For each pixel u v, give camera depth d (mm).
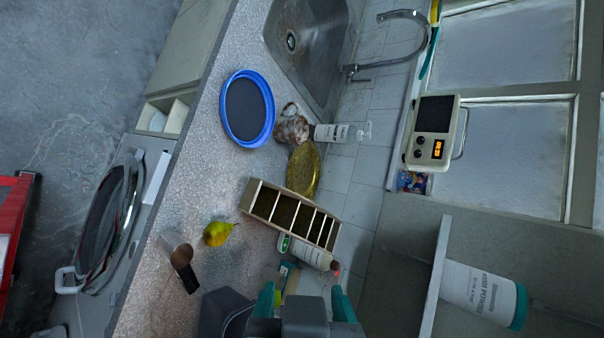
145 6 1059
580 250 459
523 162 670
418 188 735
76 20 878
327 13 971
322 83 929
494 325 507
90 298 659
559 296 459
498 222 556
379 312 660
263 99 602
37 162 850
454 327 548
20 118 799
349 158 872
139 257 416
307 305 147
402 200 714
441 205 644
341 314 189
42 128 848
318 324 129
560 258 474
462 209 610
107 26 958
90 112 957
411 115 838
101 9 934
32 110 820
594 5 646
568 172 602
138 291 417
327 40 986
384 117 831
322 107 881
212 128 494
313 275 818
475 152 755
